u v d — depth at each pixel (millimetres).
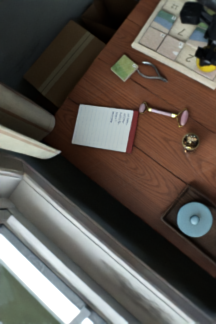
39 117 698
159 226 844
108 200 1331
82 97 960
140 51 934
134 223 1246
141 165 882
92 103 949
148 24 929
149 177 872
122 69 930
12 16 1160
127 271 648
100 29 1436
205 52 694
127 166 892
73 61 1299
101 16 1531
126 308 637
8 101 576
